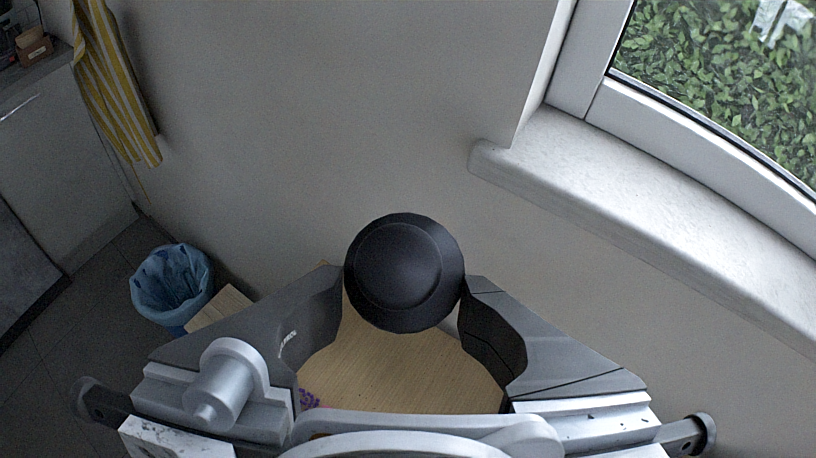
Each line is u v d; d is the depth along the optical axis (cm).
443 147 33.8
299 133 44.1
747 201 29.3
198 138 62.0
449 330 55.0
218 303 92.7
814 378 22.6
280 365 8.4
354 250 15.4
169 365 7.5
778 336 22.0
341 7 29.4
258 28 36.1
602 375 8.7
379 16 28.2
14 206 81.9
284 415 7.1
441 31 26.5
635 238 26.2
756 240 27.2
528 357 9.6
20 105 70.3
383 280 12.2
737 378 29.6
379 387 45.5
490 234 37.6
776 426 29.2
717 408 33.9
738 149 29.3
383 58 30.9
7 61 71.8
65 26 77.4
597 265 32.4
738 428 33.5
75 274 120.9
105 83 54.9
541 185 28.3
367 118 36.5
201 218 92.0
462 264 15.2
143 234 142.2
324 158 44.5
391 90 32.7
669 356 33.8
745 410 31.2
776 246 27.1
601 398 7.9
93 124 103.5
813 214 24.6
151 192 113.9
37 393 82.8
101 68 52.3
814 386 23.0
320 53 34.1
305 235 60.8
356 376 46.1
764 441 31.8
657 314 31.6
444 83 29.4
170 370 7.4
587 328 38.4
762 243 27.0
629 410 7.6
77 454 75.0
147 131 60.6
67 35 80.6
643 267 29.5
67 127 93.4
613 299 33.7
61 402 84.7
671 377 35.5
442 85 29.6
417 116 33.1
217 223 85.7
